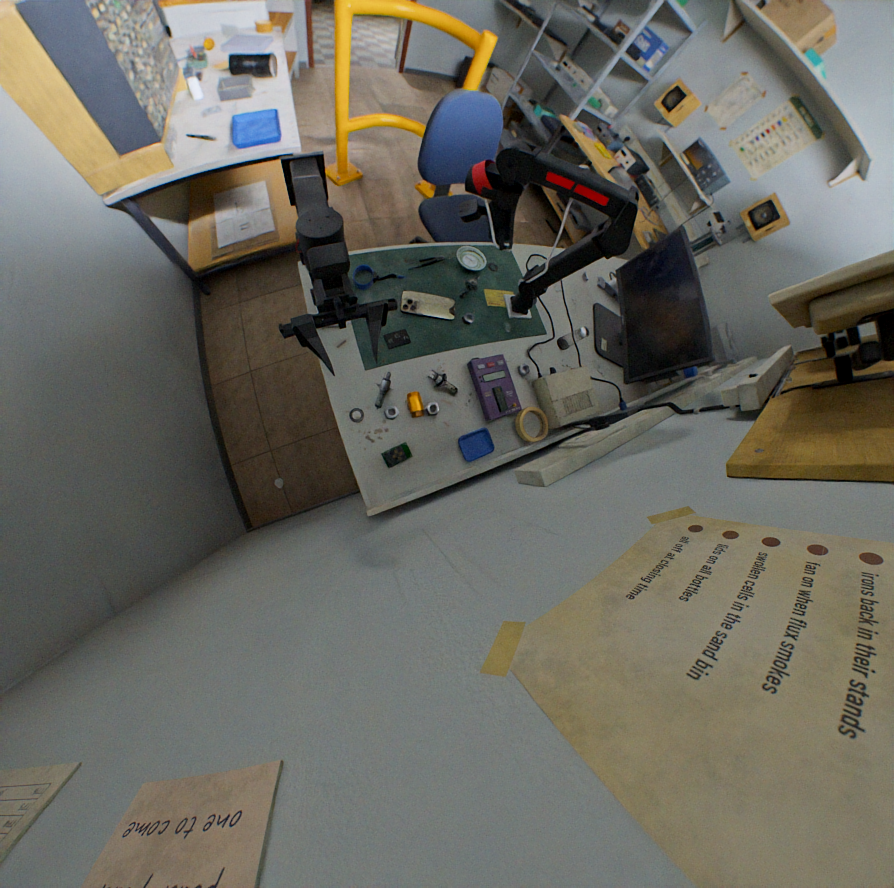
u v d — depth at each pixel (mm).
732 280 1030
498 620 167
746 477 188
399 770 74
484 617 175
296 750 85
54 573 196
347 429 574
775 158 480
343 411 571
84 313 332
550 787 55
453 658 142
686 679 72
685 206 1047
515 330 723
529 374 735
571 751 66
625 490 295
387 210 1368
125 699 102
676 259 539
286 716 108
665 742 53
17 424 174
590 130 1031
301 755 82
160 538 517
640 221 1086
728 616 86
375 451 593
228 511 954
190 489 734
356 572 323
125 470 451
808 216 505
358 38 1208
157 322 663
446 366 654
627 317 736
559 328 784
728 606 91
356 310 335
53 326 246
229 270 1059
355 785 67
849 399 161
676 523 184
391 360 607
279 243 997
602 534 225
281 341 1181
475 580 230
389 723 101
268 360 1159
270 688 133
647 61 564
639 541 187
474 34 474
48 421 242
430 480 633
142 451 533
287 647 183
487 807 53
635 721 66
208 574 485
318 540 549
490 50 528
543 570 209
